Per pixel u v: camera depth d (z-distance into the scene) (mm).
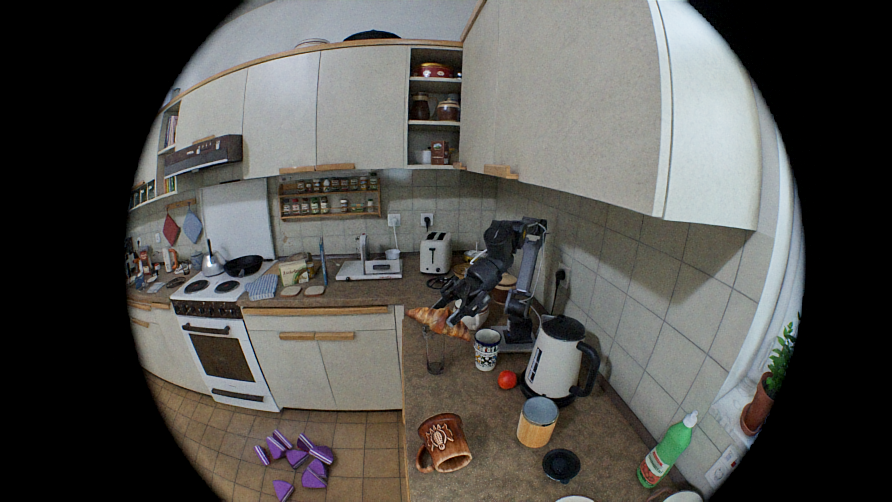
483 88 855
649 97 230
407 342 980
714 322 422
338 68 1133
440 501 448
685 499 273
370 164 1337
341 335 1307
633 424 607
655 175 245
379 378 1469
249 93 1054
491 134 801
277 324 1252
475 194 1822
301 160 1255
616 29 244
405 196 1743
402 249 1854
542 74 457
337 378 1422
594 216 846
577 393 675
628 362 687
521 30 513
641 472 445
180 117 932
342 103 1203
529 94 523
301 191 1553
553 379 689
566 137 409
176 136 969
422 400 727
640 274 655
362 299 1275
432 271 1553
